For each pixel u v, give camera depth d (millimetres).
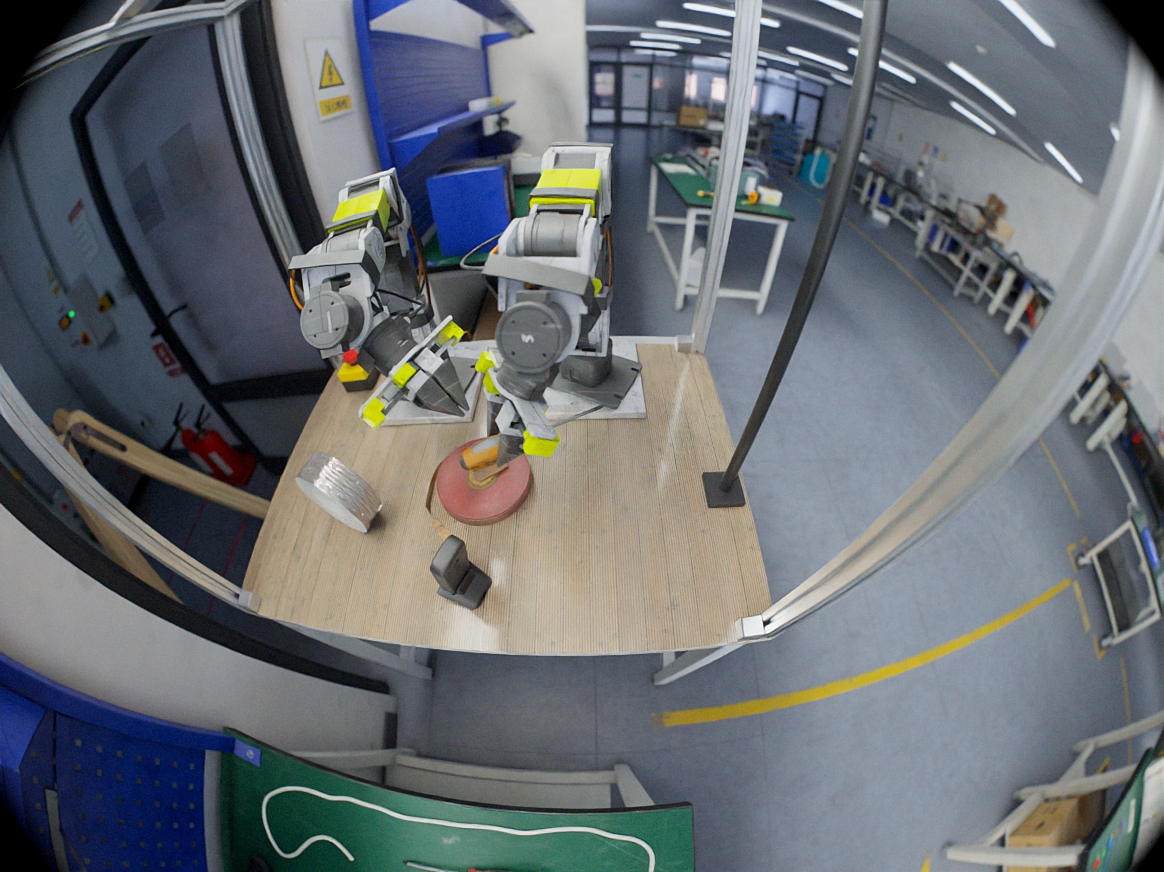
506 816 372
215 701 390
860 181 7211
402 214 463
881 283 3019
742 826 833
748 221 3686
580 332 368
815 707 1060
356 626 457
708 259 623
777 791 894
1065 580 1118
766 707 1083
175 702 300
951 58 1230
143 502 1506
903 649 1135
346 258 314
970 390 2098
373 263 339
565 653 451
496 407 441
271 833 280
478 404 706
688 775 965
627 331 2289
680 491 592
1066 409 2084
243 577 1313
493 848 340
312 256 304
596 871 323
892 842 659
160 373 1187
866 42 122
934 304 2916
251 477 1653
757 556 524
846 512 1532
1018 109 1210
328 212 774
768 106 11046
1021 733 731
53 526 157
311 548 524
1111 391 1529
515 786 839
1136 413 1008
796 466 1688
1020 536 1353
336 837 310
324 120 616
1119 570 779
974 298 3280
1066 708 677
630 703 1124
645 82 8097
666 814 374
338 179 764
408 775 828
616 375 711
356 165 828
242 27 255
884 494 1580
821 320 2465
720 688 1139
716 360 2133
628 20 3852
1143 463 1365
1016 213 3193
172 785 197
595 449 642
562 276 302
